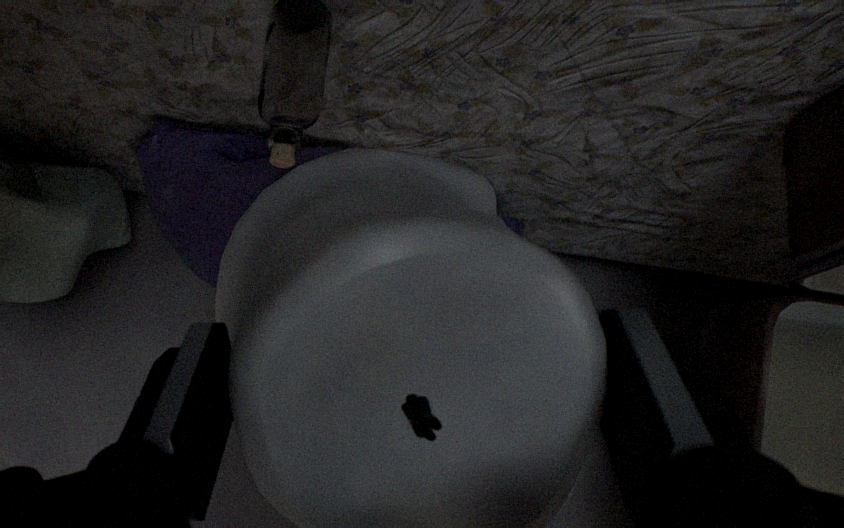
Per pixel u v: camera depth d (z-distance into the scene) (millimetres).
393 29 421
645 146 506
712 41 393
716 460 92
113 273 752
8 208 588
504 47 422
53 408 716
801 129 430
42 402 717
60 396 719
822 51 389
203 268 698
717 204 576
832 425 494
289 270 118
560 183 576
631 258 707
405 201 129
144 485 106
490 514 131
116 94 536
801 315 478
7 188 578
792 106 440
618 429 118
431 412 127
